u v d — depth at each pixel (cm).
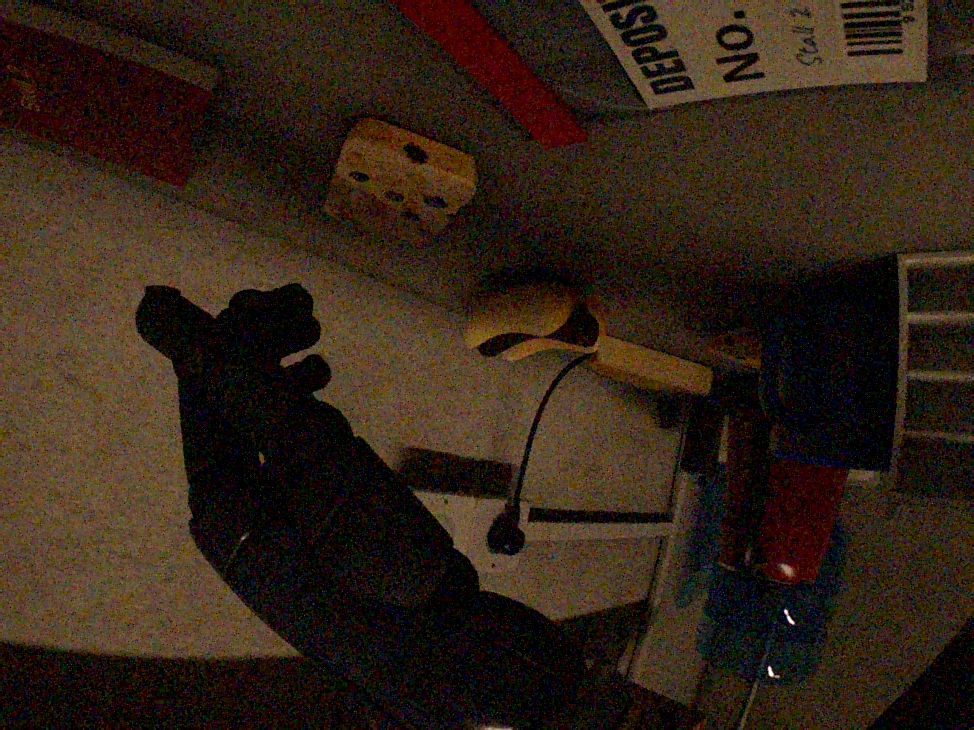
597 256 28.8
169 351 11.0
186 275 33.5
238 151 23.5
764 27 9.3
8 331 24.5
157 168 23.9
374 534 9.9
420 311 48.6
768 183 17.0
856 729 80.4
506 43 12.6
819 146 13.9
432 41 13.7
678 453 89.4
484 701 8.9
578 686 10.0
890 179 13.8
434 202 23.0
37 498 26.0
